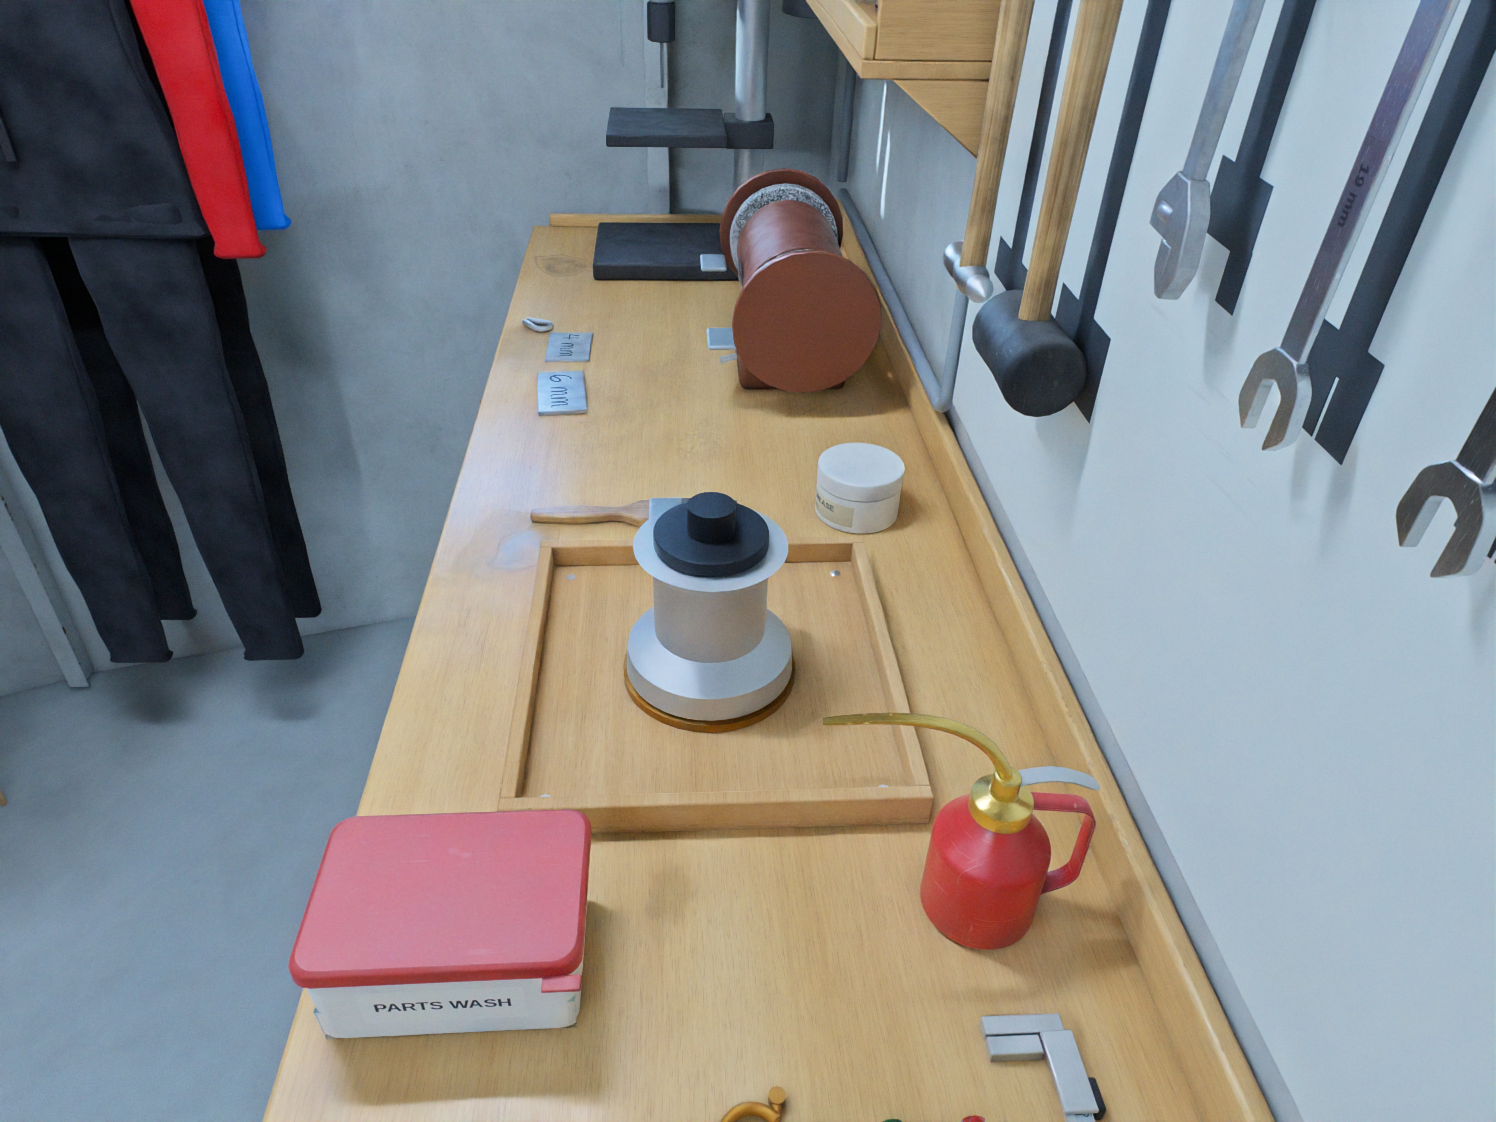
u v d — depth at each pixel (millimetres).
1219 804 588
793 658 915
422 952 602
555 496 1143
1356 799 471
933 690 907
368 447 2111
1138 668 686
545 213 1959
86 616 2127
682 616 821
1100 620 745
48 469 1634
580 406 1301
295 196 1808
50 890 1771
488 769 820
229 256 1446
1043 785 822
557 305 1573
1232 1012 617
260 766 2003
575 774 811
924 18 944
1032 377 738
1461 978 411
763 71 1566
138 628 1833
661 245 1710
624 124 1591
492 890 637
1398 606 442
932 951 700
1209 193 545
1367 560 461
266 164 1497
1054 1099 623
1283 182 520
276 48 1679
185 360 1544
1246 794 560
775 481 1181
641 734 847
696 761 825
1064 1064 627
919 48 959
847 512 1085
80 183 1382
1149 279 663
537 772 811
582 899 634
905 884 743
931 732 866
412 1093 616
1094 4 637
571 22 1791
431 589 1004
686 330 1512
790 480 1183
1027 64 882
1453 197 409
